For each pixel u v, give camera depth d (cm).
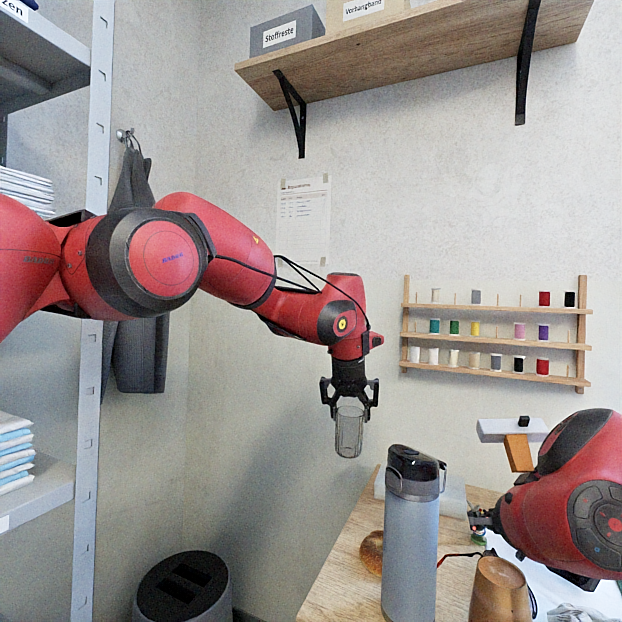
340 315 63.3
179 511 137.2
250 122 129.0
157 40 121.3
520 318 91.6
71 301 32.8
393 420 105.0
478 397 95.4
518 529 40.2
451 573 61.4
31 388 88.6
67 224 35.3
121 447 112.8
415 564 48.4
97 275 28.2
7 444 55.4
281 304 68.4
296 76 104.6
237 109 131.7
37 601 91.3
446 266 99.5
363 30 86.2
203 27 139.5
